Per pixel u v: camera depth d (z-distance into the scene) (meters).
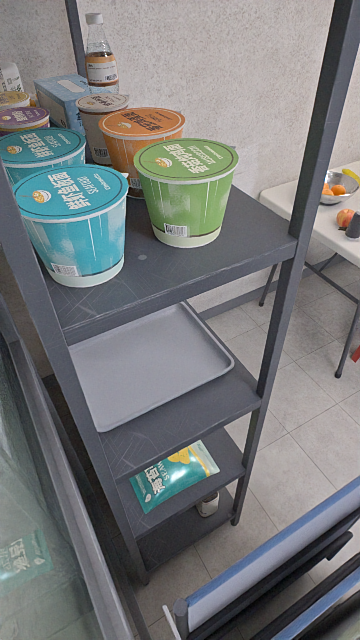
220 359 0.918
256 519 1.466
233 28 1.302
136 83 1.254
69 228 0.410
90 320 0.447
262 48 1.398
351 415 1.775
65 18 1.058
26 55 1.065
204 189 0.471
